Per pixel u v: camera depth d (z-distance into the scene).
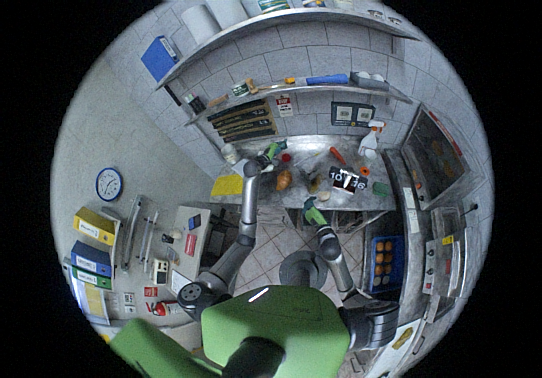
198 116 0.535
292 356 0.079
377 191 0.511
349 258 1.126
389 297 0.534
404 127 0.437
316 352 0.075
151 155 0.755
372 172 0.592
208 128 0.817
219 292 0.276
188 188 1.222
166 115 0.656
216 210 1.687
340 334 0.087
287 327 0.117
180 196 1.120
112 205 0.419
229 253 0.420
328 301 0.222
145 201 0.733
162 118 0.676
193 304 0.186
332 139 0.738
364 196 0.555
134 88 0.313
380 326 0.079
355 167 0.639
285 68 0.399
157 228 0.837
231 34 0.175
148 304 0.487
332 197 0.609
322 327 0.109
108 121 0.253
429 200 0.304
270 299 0.228
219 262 0.370
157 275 0.647
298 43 0.263
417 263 0.286
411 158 0.442
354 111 0.484
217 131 0.790
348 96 0.452
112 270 0.224
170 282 0.725
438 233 0.221
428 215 0.347
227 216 1.820
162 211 0.906
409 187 0.466
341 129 0.665
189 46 0.226
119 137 0.408
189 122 0.547
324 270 1.121
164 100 0.523
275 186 0.736
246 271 1.382
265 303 0.203
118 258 0.390
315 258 1.210
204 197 1.467
